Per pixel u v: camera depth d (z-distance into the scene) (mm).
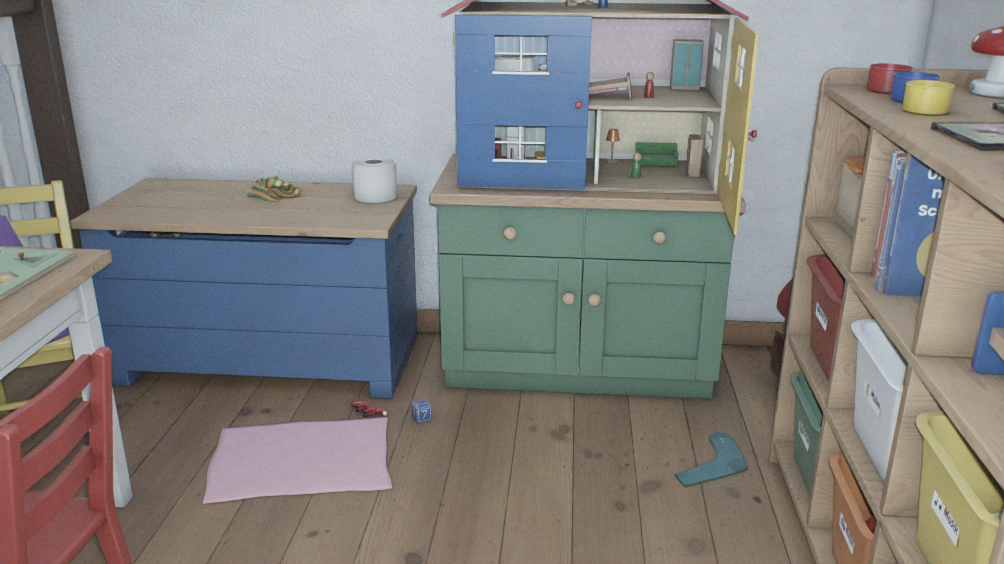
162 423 2186
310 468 2000
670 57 2255
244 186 2464
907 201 1357
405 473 1989
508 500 1897
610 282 2157
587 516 1846
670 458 2048
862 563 1445
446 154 2475
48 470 1193
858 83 1696
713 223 2070
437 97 2416
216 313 2249
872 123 1416
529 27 1968
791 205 2444
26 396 2309
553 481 1962
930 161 1181
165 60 2443
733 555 1732
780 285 2535
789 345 1915
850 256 1509
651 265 2123
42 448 1181
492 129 2062
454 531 1799
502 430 2159
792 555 1733
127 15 2405
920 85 1469
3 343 1459
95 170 2585
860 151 1745
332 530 1801
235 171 2548
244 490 1919
